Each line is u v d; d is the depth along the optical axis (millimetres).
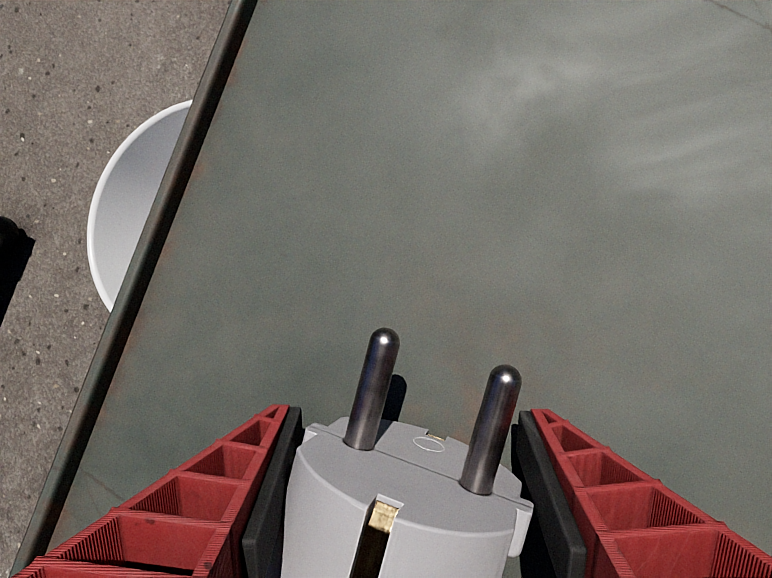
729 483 97
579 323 106
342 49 126
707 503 98
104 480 127
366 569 74
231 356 123
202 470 81
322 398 117
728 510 97
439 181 116
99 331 1118
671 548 65
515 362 108
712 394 100
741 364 99
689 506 69
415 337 114
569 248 109
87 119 1191
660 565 65
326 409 116
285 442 88
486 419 84
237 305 124
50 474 124
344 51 126
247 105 130
